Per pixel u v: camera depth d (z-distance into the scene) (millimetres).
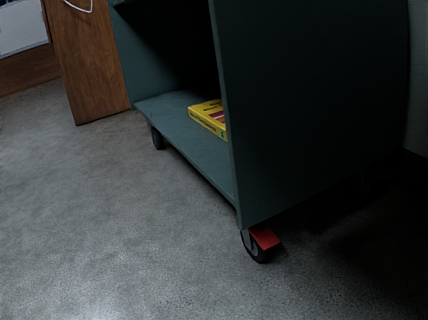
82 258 618
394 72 492
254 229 518
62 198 847
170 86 1061
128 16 906
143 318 473
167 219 709
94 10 1228
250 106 378
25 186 943
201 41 1048
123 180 894
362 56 438
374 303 424
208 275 546
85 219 744
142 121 1313
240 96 366
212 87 1037
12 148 1297
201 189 801
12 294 525
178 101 951
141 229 688
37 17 2578
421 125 576
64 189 892
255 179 426
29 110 1907
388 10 432
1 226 748
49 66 2831
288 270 528
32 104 2057
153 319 470
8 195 902
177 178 864
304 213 659
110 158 1038
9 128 1615
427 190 599
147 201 784
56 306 501
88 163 1028
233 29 330
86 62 1303
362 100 473
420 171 607
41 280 563
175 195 792
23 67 2704
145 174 908
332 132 465
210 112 749
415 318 375
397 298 419
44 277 570
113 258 612
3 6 2361
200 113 760
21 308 493
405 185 659
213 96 946
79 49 1266
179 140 694
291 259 550
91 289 538
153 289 529
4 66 2602
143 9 918
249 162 410
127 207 771
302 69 393
